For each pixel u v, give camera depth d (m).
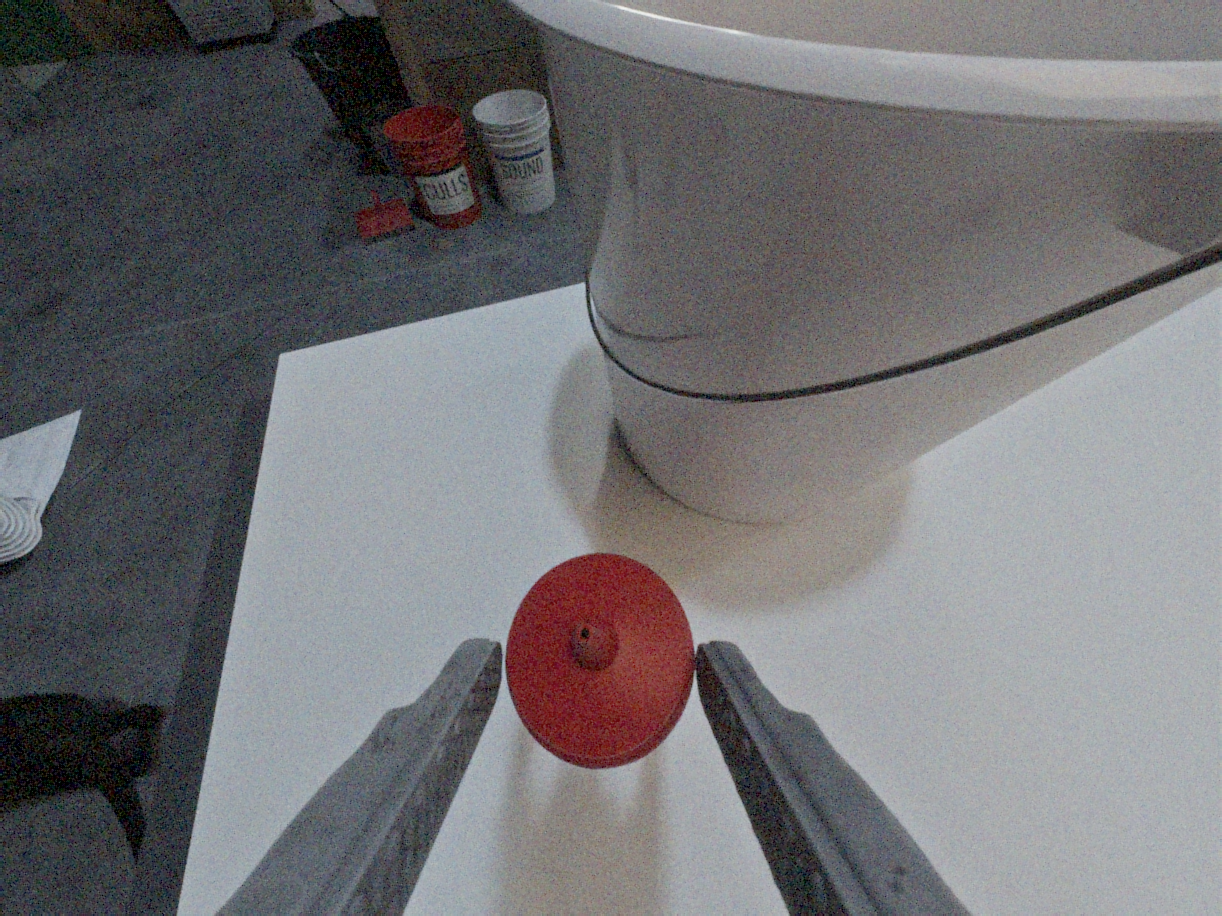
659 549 0.287
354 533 0.307
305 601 0.284
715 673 0.097
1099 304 0.070
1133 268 0.084
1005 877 0.198
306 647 0.269
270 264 1.817
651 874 0.206
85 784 0.814
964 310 0.097
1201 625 0.244
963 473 0.301
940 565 0.270
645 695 0.095
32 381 1.536
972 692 0.235
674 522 0.296
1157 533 0.272
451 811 0.223
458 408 0.361
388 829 0.055
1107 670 0.236
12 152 2.569
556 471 0.323
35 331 1.682
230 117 2.646
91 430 1.399
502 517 0.306
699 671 0.110
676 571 0.279
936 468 0.304
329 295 1.691
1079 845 0.202
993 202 0.075
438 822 0.072
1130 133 0.063
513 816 0.220
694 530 0.292
